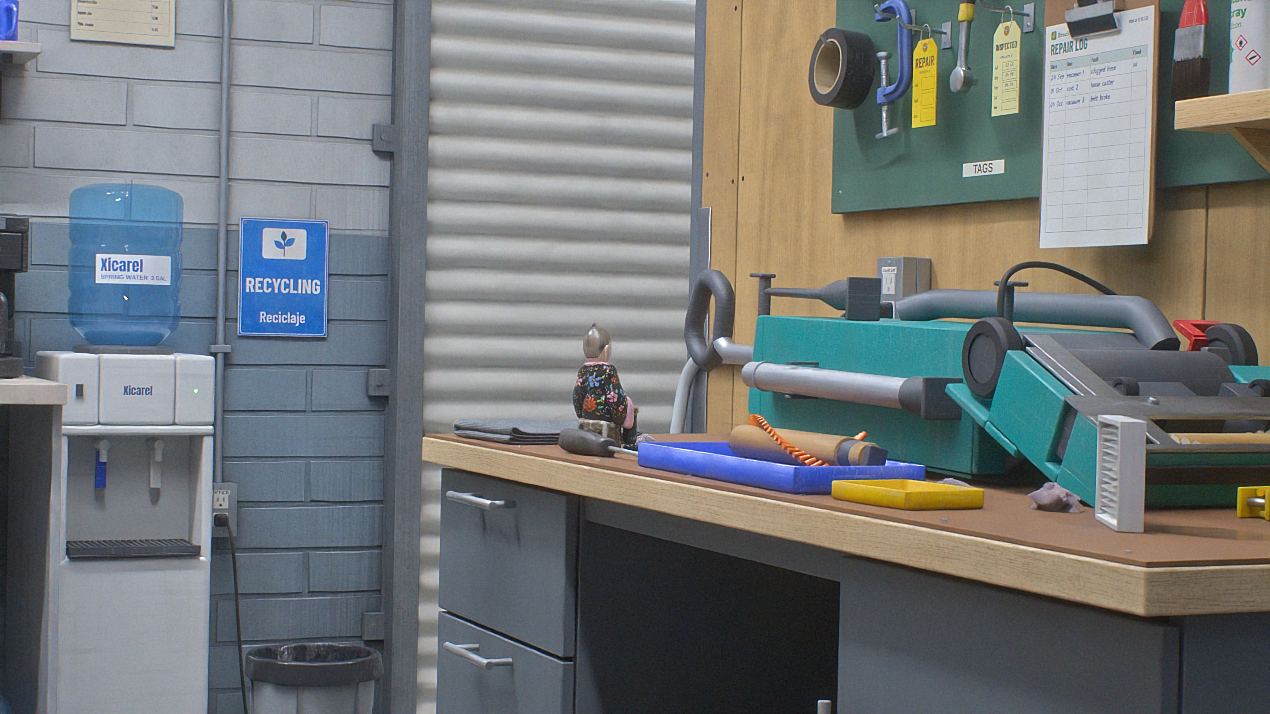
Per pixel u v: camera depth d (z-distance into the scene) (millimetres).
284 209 4685
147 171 4561
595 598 2627
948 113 2949
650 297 4996
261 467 4679
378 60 4766
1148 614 1531
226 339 4640
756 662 2721
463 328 4814
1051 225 2656
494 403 4855
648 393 5000
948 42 2948
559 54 4891
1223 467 1994
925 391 2254
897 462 2181
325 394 4734
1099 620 1619
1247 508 1924
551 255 4891
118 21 4522
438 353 4785
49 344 4486
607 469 2439
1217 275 2454
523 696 2730
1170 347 2278
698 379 3705
